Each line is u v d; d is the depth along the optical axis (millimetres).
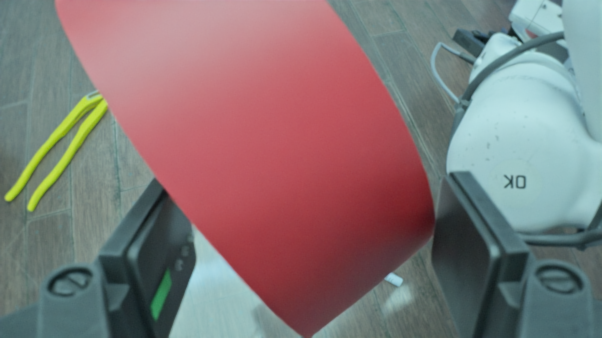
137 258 80
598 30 152
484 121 193
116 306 75
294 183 87
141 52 83
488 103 203
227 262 86
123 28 85
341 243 97
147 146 80
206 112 82
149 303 85
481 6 770
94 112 606
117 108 80
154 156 80
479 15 756
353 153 91
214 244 84
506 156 189
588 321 60
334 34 87
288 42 85
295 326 106
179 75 82
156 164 80
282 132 85
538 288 68
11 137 595
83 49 84
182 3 86
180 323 480
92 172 572
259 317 488
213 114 82
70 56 676
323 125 87
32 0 750
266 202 86
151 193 100
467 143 199
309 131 87
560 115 180
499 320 77
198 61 83
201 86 82
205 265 516
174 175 81
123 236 83
